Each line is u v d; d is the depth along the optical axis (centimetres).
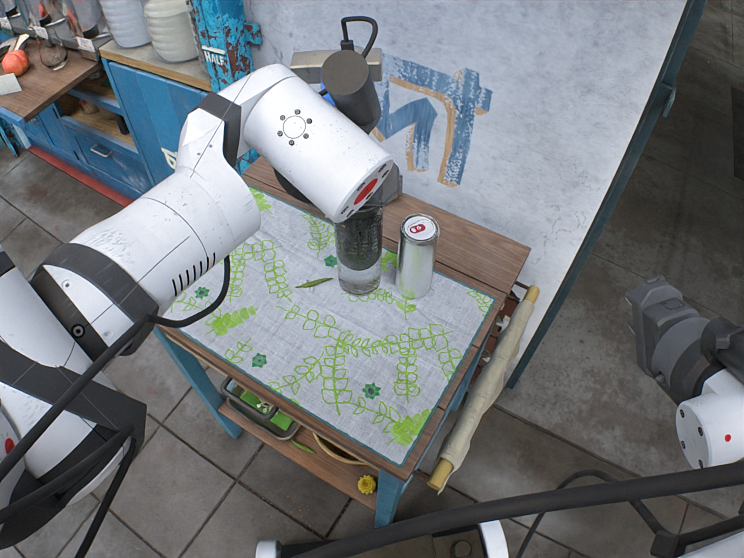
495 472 134.6
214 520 127.7
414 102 82.7
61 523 124.7
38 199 203.2
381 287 82.5
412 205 93.4
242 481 134.5
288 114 34.5
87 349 25.9
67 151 202.6
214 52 90.3
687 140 220.8
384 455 66.4
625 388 147.7
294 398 71.5
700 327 43.5
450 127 82.4
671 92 62.0
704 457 34.3
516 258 85.8
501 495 130.7
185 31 109.0
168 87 119.9
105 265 25.7
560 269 91.9
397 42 75.7
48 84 124.6
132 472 135.2
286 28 85.3
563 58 62.8
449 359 74.7
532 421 143.1
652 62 55.9
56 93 121.8
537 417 143.7
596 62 60.5
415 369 73.9
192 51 113.8
